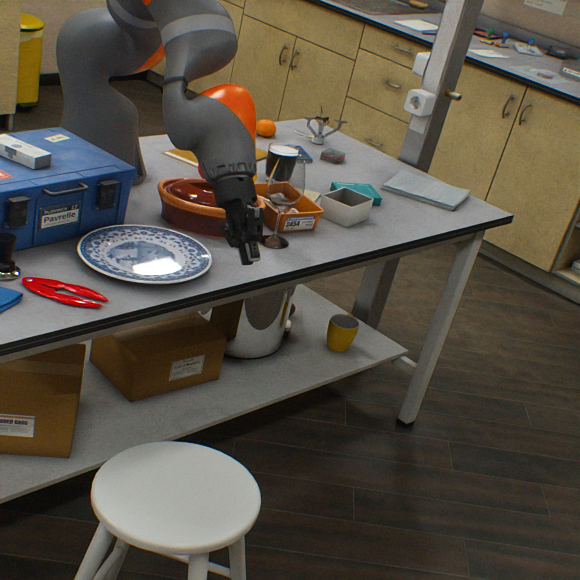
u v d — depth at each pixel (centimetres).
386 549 252.7
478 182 418.2
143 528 171.0
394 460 287.2
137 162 237.9
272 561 241.6
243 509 179.9
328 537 252.9
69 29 214.9
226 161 174.7
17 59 445.5
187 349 252.2
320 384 275.4
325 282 382.2
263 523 253.3
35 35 476.3
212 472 188.0
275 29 481.7
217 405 256.1
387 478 279.0
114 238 206.2
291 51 477.7
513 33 453.0
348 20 446.9
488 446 302.0
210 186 218.7
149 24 202.8
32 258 195.2
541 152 392.6
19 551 230.1
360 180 266.7
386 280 309.5
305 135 292.4
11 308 177.2
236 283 200.9
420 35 423.5
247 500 182.3
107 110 224.0
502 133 403.4
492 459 296.3
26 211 190.2
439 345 286.6
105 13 215.6
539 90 383.9
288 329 290.4
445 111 279.3
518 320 382.1
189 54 176.5
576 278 401.3
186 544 169.4
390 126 445.0
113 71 220.2
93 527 241.3
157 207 227.6
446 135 423.9
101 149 213.2
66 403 217.5
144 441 237.5
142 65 221.9
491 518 271.3
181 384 258.8
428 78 273.3
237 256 212.1
